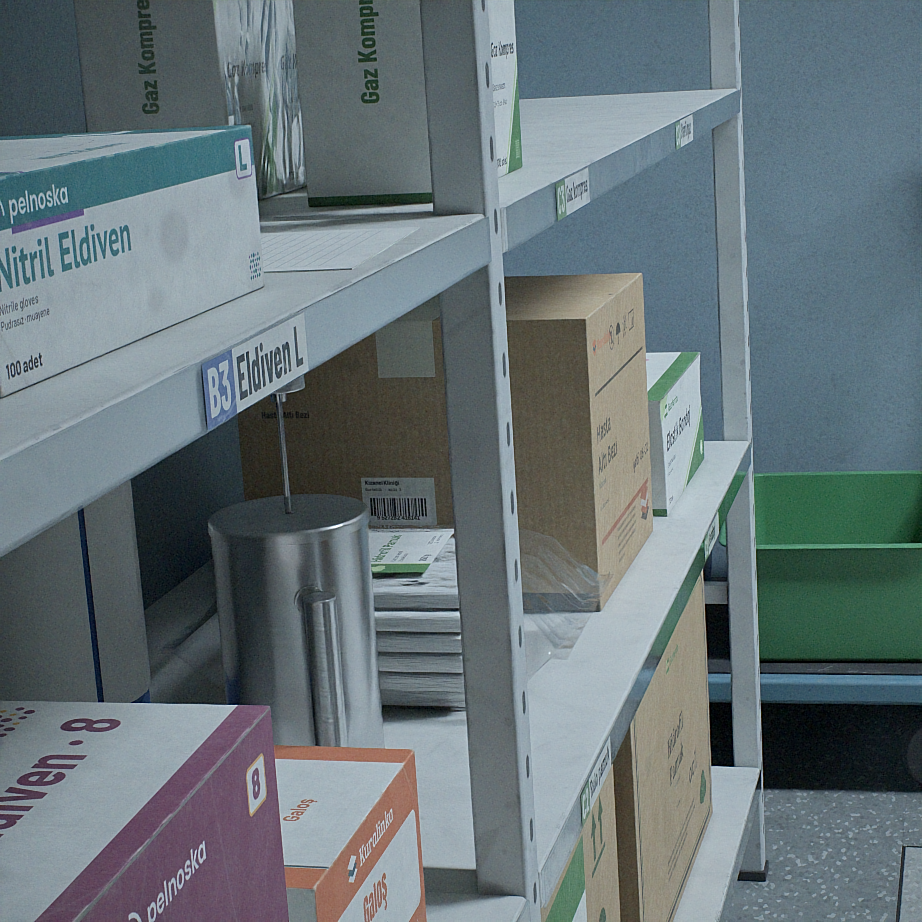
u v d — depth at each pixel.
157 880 0.710
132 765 0.777
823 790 2.574
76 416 0.573
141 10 1.134
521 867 1.125
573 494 1.615
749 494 2.226
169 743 0.797
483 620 1.096
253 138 1.178
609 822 1.668
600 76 2.890
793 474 2.872
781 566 2.523
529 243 2.972
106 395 0.600
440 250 0.952
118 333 0.682
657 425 1.897
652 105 1.912
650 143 1.558
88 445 0.576
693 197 2.898
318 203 1.132
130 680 1.333
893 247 2.845
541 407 1.606
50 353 0.635
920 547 2.470
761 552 2.523
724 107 2.010
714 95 2.016
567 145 1.475
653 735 1.825
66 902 0.658
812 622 2.538
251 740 0.809
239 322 0.726
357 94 1.113
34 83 1.570
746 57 2.835
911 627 2.516
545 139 1.551
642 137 1.528
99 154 0.675
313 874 0.907
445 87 1.034
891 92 2.798
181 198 0.734
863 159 2.828
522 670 1.117
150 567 1.784
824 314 2.890
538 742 1.356
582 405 1.596
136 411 0.609
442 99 1.036
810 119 2.833
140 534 1.763
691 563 1.766
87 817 0.729
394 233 0.970
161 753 0.787
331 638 1.209
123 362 0.656
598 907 1.614
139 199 0.699
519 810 1.118
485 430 1.071
